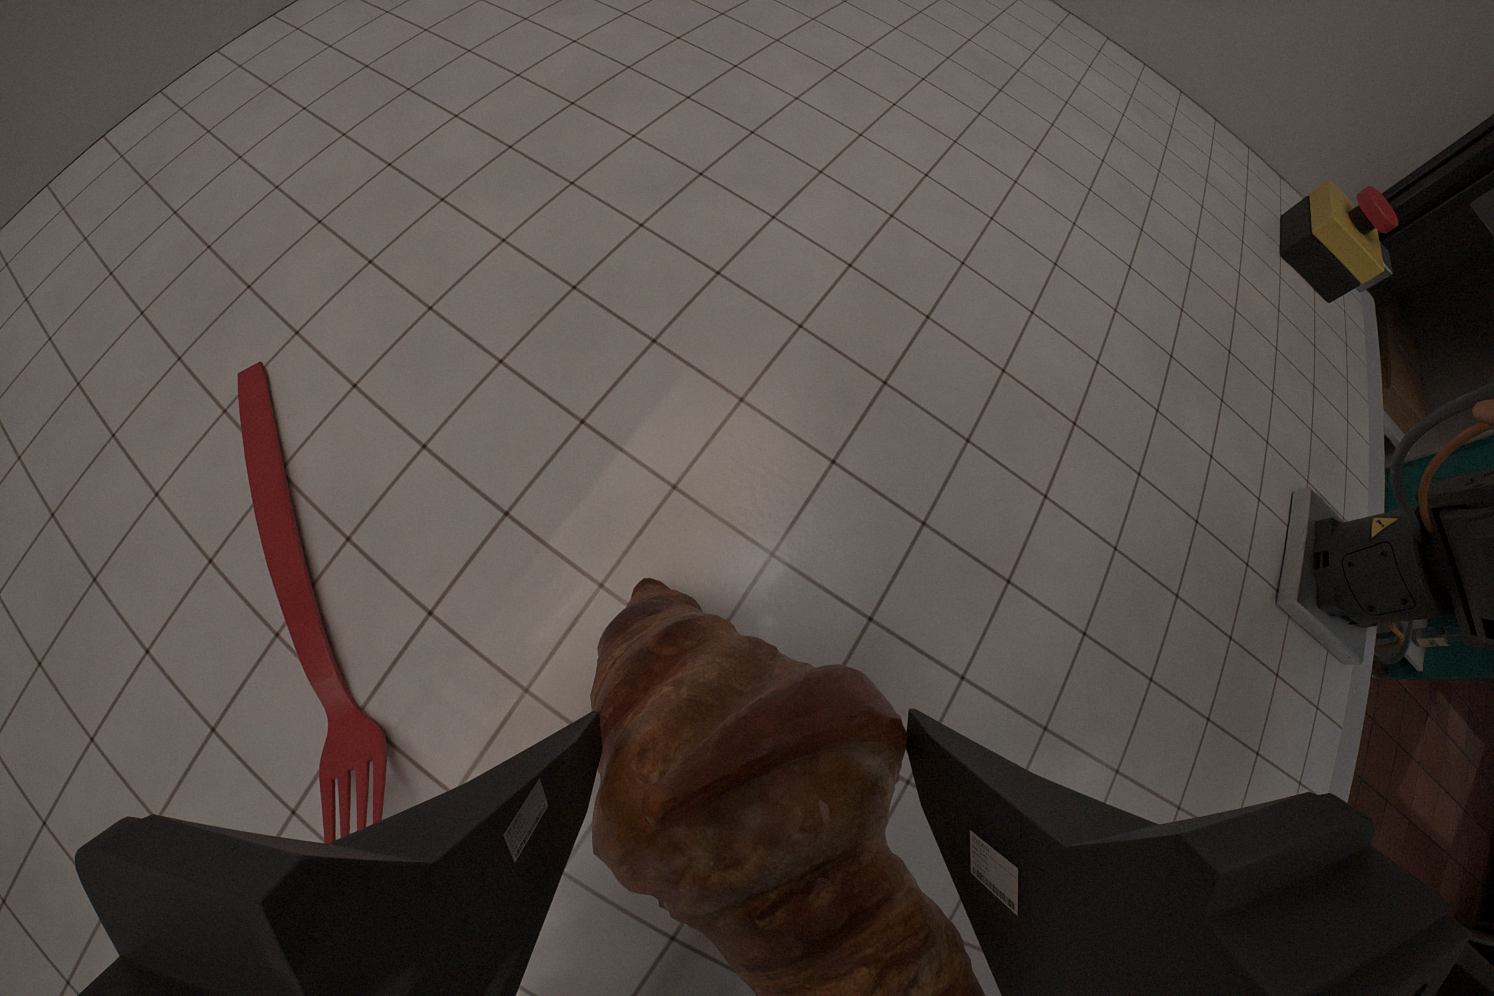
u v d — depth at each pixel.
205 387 0.161
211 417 0.158
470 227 0.208
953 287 0.253
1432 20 0.236
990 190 0.283
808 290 0.233
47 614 0.118
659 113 0.250
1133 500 0.238
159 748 0.120
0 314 0.137
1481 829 1.219
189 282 0.170
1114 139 0.339
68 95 0.147
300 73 0.215
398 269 0.195
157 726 0.122
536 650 0.166
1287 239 0.350
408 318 0.190
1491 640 0.145
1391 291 1.026
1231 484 0.258
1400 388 0.795
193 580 0.141
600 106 0.244
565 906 0.142
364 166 0.206
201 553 0.144
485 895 0.059
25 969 0.075
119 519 0.137
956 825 0.087
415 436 0.178
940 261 0.256
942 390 0.232
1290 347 0.315
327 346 0.179
